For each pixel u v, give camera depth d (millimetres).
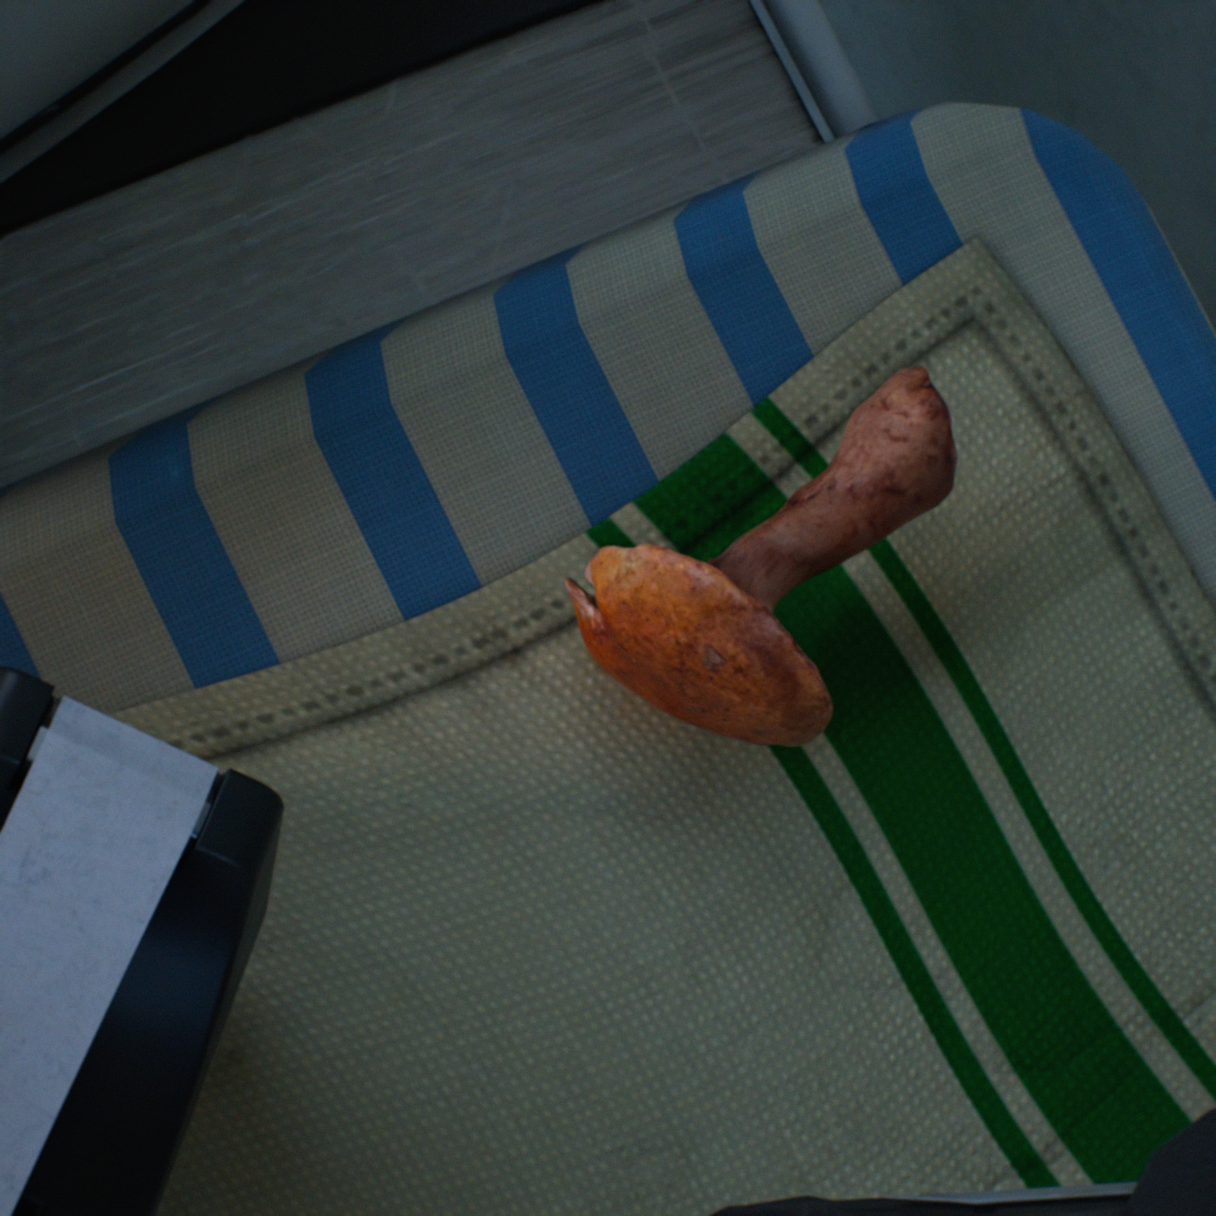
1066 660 461
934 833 449
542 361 450
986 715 455
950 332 468
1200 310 487
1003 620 460
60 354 450
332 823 425
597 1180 424
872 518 431
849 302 466
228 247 461
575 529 445
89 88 449
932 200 474
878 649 453
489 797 432
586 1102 426
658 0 490
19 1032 354
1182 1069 452
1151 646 466
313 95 466
